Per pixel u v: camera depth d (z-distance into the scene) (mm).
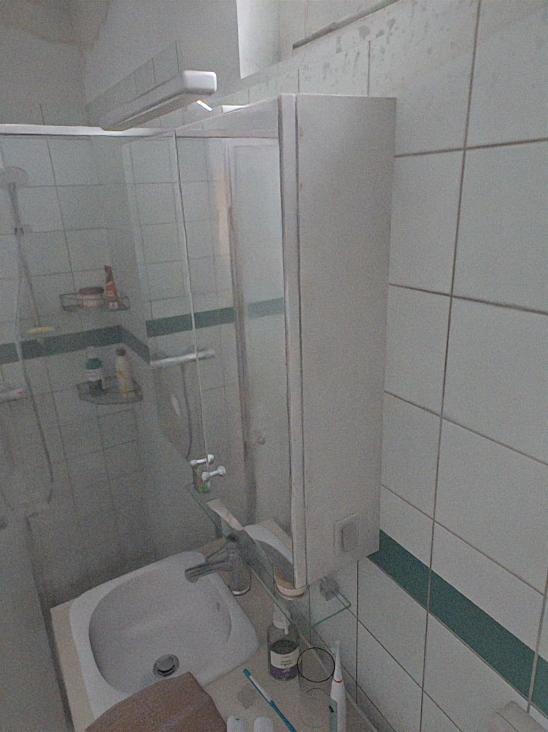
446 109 523
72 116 1755
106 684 1011
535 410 505
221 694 991
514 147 470
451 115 520
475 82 491
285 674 996
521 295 493
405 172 586
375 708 902
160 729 922
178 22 1031
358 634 899
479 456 578
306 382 623
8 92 1656
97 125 1692
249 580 1264
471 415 576
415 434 662
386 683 853
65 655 1091
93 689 1003
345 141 557
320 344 618
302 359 610
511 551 569
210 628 1261
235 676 1024
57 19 1671
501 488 561
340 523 717
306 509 684
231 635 1102
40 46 1667
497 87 473
